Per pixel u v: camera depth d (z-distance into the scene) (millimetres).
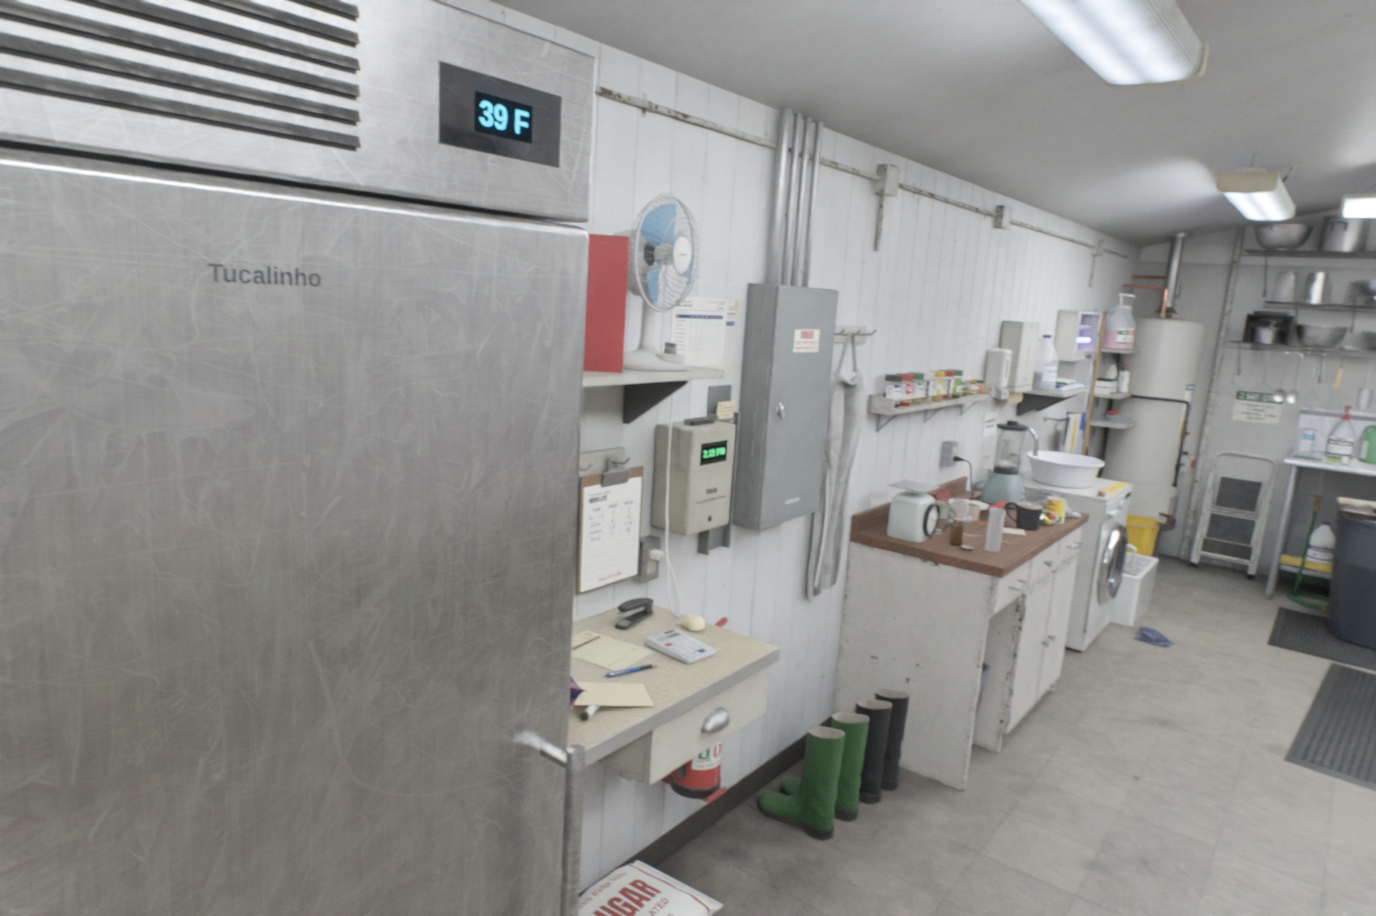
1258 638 5071
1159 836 3060
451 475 851
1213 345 6426
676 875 2693
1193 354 6140
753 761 3117
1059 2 1628
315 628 762
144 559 642
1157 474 6272
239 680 715
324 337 724
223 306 657
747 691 2088
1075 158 3611
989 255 4141
